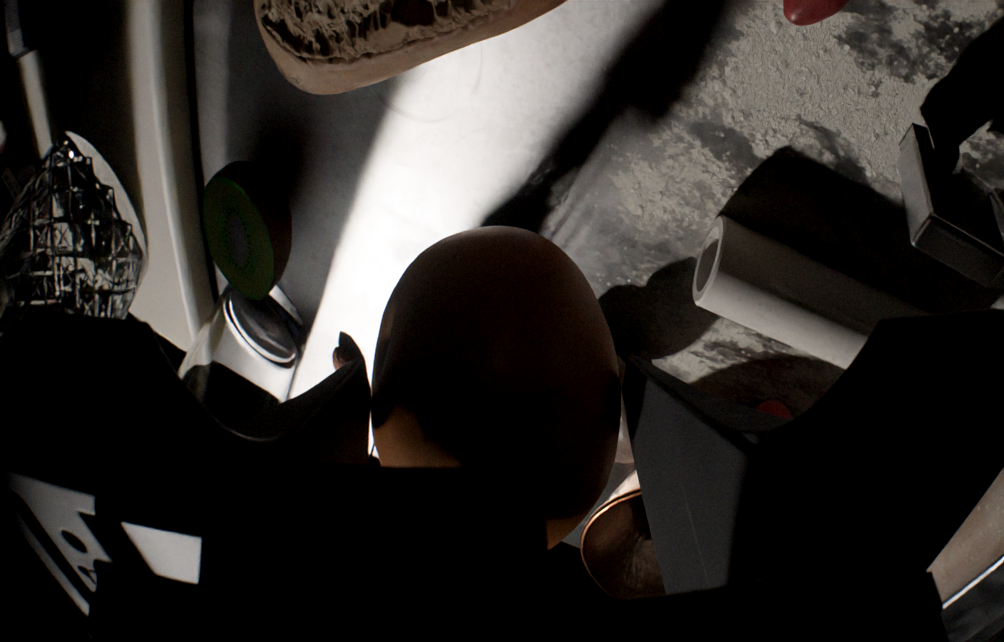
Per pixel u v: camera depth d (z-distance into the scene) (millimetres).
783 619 55
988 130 276
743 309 288
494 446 141
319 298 346
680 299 332
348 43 206
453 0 203
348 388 130
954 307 330
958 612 484
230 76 270
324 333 362
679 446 133
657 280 326
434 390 140
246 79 271
